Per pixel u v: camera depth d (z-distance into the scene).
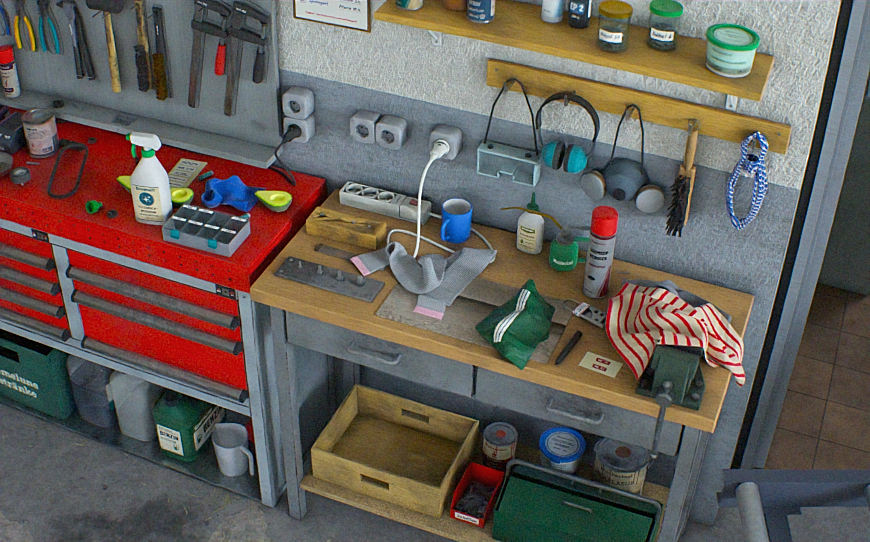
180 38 3.166
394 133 3.042
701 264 2.960
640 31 2.626
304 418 3.596
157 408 3.583
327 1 2.939
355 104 3.104
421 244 3.076
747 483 2.448
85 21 3.267
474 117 2.978
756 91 2.418
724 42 2.431
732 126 2.679
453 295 2.893
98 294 3.264
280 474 3.523
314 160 3.271
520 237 3.035
